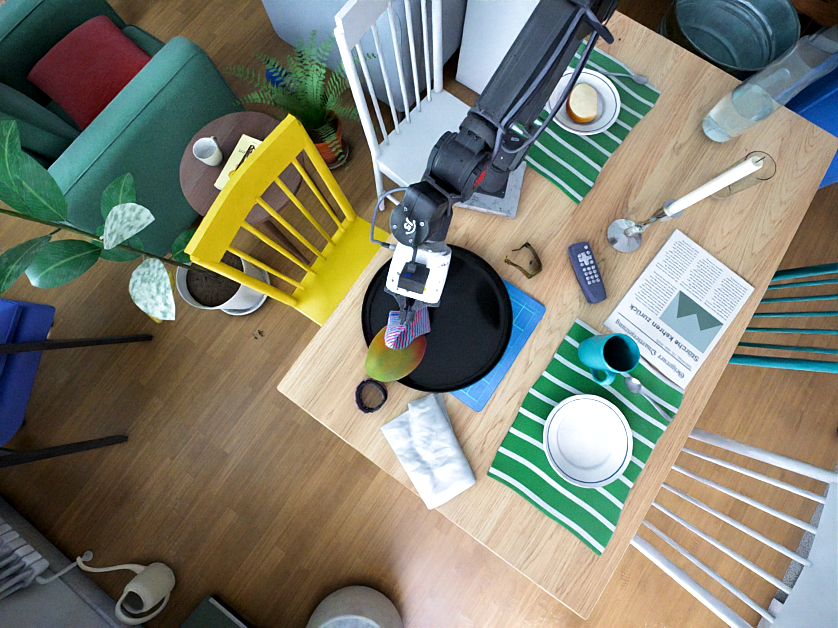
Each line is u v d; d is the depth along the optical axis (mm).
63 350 1417
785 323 1428
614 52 782
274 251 1486
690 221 713
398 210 370
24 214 628
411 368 587
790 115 755
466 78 1576
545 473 630
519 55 331
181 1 1707
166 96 973
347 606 1131
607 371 585
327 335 676
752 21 1446
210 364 1406
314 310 982
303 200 1524
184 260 967
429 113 1086
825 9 1400
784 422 1362
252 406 1378
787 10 1333
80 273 774
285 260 1479
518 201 721
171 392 1388
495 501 625
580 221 714
